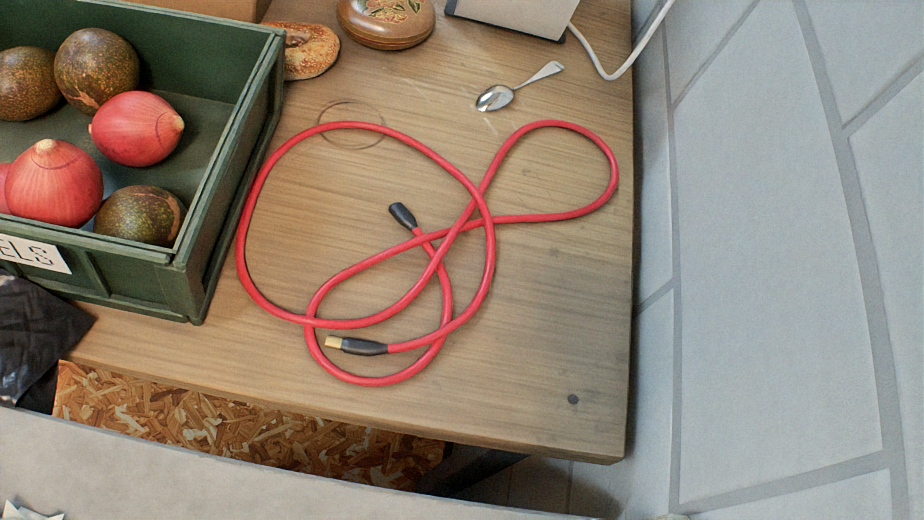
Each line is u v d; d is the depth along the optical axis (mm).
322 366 522
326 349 535
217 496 422
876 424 317
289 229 582
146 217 456
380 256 576
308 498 437
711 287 534
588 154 708
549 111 727
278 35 539
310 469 1079
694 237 587
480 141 682
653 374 593
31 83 509
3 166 463
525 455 689
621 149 723
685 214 617
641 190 739
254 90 500
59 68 504
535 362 572
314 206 599
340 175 622
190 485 422
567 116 729
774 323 435
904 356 310
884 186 356
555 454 548
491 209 642
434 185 641
